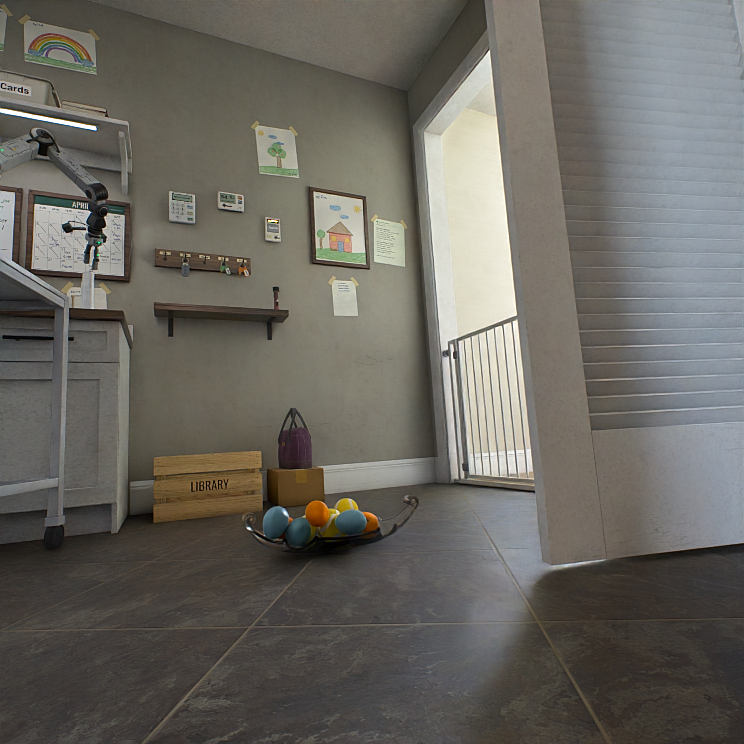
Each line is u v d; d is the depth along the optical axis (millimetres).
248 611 751
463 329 2871
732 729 398
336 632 648
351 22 2455
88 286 1714
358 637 628
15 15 2112
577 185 1006
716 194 1073
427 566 948
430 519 1474
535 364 914
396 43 2603
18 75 1878
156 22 2372
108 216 2135
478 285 2970
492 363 2923
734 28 1147
